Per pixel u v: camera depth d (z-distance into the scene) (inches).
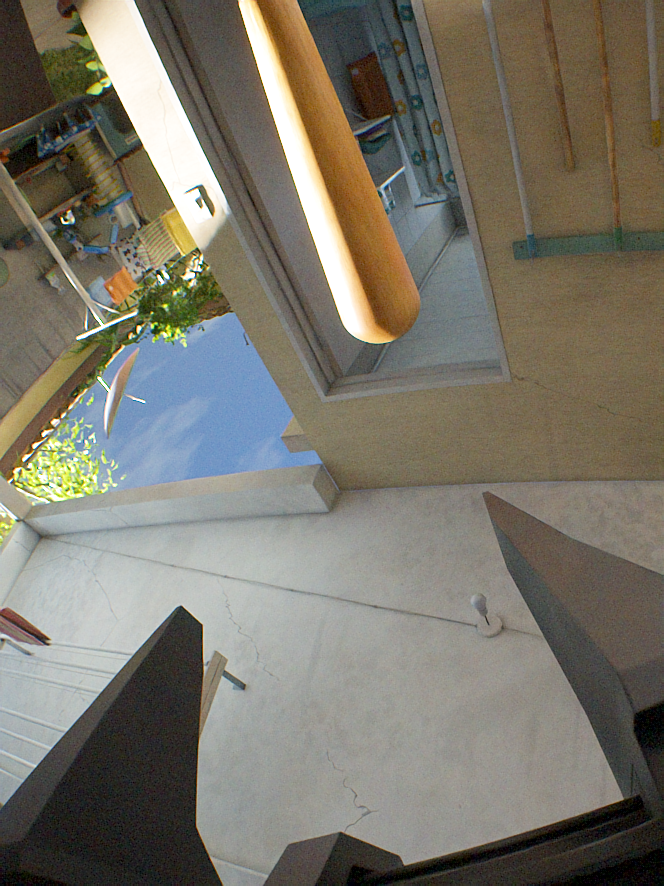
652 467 89.59
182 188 51.37
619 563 3.30
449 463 95.57
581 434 85.51
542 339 70.65
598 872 3.03
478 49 38.07
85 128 115.86
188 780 4.38
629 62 37.70
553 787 66.92
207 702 73.21
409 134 100.21
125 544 113.87
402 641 83.32
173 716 4.40
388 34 79.18
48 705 90.60
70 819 2.94
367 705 78.18
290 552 99.21
